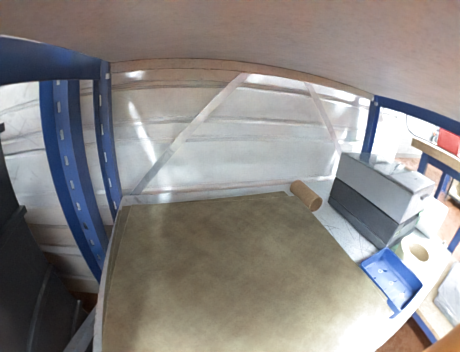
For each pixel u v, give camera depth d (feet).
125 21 0.427
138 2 0.313
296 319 0.652
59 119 1.270
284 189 1.999
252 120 1.937
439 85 0.404
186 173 1.980
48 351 0.682
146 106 1.616
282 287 0.822
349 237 1.308
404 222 0.992
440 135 1.671
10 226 0.836
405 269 0.813
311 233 1.189
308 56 0.874
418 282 0.675
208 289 0.810
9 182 0.918
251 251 1.051
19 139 1.310
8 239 0.808
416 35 0.203
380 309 0.593
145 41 0.727
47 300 1.079
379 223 1.139
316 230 1.216
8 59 0.253
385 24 0.242
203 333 0.600
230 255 1.019
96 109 1.314
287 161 2.215
